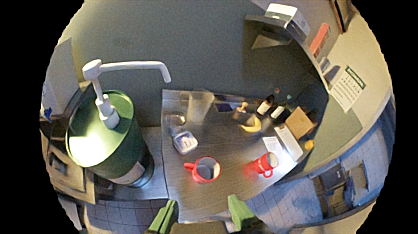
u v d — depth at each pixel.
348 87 0.458
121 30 0.197
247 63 0.552
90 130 0.153
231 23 0.345
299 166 1.023
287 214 1.002
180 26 0.303
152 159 0.519
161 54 0.371
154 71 0.420
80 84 0.194
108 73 0.299
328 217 0.754
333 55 0.527
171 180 0.306
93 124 0.167
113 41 0.210
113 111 0.189
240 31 0.385
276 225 0.861
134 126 0.259
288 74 0.714
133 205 0.612
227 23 0.342
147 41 0.297
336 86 0.595
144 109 0.569
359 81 0.309
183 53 0.407
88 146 0.129
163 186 0.478
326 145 0.734
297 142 0.744
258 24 0.314
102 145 0.157
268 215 0.971
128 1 0.110
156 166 0.536
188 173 0.346
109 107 0.170
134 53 0.308
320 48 0.360
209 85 0.607
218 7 0.271
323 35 0.278
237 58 0.510
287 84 0.819
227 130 0.553
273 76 0.693
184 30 0.323
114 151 0.163
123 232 0.323
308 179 1.621
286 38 0.282
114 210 0.446
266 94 0.847
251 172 0.433
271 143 0.607
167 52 0.375
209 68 0.516
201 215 0.258
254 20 0.282
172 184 0.298
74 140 0.100
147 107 0.567
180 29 0.313
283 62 0.601
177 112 0.400
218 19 0.319
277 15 0.232
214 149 0.452
